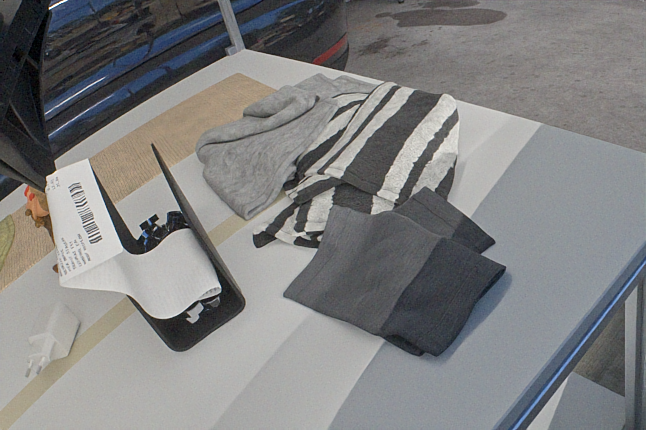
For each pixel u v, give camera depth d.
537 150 0.551
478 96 2.264
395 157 0.482
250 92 0.715
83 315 0.359
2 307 0.354
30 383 0.290
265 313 0.376
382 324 0.356
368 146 0.482
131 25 0.854
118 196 0.508
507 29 2.948
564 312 0.383
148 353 0.335
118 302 0.375
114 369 0.318
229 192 0.487
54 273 0.401
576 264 0.421
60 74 0.744
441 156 0.501
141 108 0.731
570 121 2.068
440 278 0.391
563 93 2.262
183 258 0.345
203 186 0.520
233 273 0.410
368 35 3.043
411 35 2.970
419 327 0.356
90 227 0.235
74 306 0.367
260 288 0.397
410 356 0.351
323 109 0.536
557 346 0.360
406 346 0.353
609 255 0.429
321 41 1.419
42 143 0.206
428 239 0.421
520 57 2.598
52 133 0.748
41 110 0.200
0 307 0.354
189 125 0.645
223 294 0.369
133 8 0.857
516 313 0.382
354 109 0.543
